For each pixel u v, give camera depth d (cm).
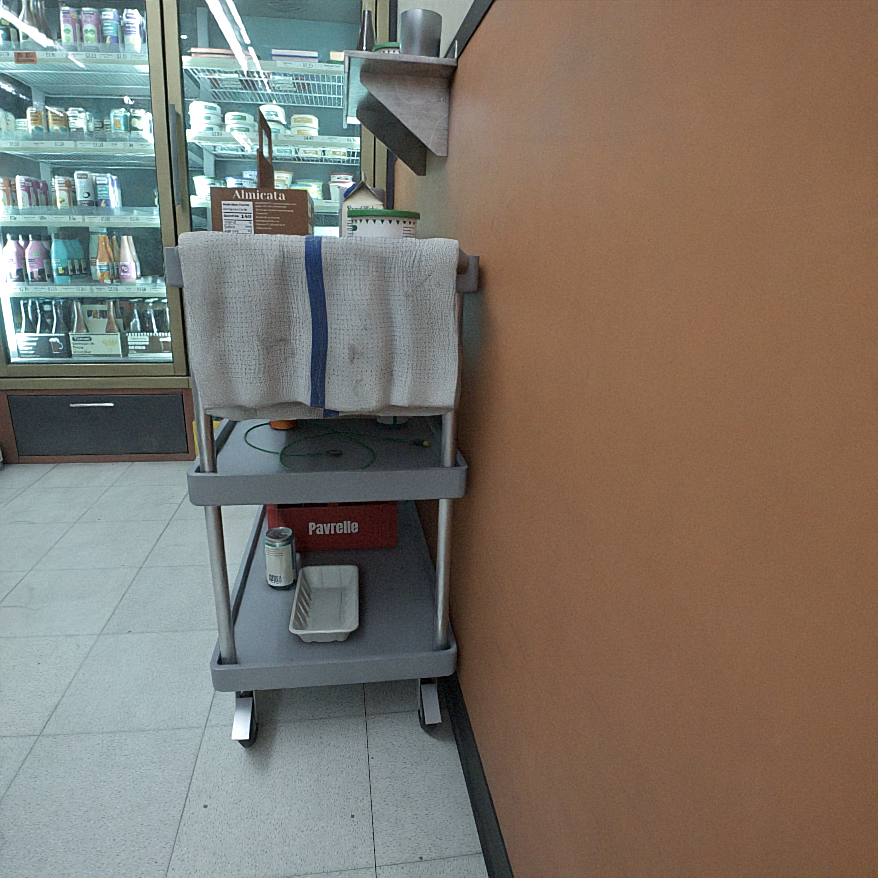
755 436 28.0
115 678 114.8
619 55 40.5
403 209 185.8
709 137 30.8
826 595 23.6
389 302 72.9
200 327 69.2
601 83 43.5
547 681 58.3
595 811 46.7
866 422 21.7
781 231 25.8
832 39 22.2
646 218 37.8
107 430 227.8
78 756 95.7
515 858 69.8
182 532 177.2
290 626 101.2
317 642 103.8
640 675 39.5
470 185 89.3
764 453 27.4
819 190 23.5
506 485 72.5
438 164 118.2
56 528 175.6
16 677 112.8
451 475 88.3
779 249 26.0
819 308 23.8
